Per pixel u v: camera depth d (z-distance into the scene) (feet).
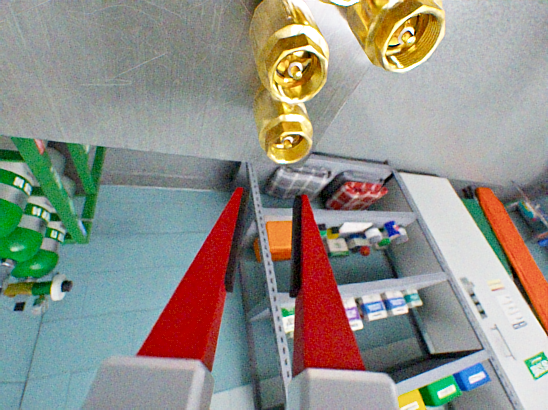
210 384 0.174
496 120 6.049
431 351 5.612
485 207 8.776
